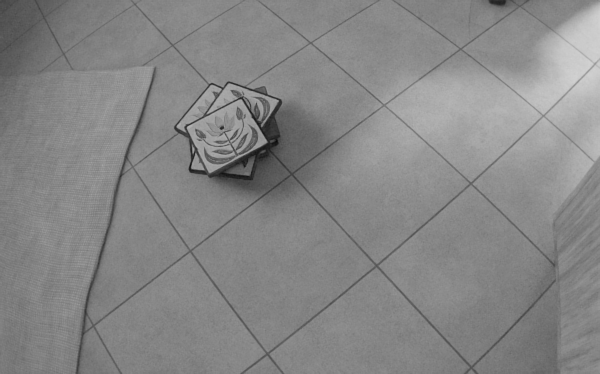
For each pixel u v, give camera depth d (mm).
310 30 1400
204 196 1186
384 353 976
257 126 1122
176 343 1027
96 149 1284
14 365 1017
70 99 1386
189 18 1485
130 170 1244
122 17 1536
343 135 1223
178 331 1039
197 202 1180
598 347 642
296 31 1403
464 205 1105
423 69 1294
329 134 1228
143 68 1397
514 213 1082
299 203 1151
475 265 1039
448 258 1053
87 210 1197
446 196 1120
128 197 1208
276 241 1114
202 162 1092
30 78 1458
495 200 1102
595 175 727
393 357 970
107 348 1033
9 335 1058
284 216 1140
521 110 1206
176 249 1130
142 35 1477
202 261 1110
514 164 1138
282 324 1026
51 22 1596
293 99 1289
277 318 1033
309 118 1257
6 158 1317
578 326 739
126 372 1004
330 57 1344
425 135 1199
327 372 971
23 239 1181
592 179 740
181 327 1043
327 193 1155
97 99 1369
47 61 1494
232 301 1060
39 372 1009
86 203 1207
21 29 1616
